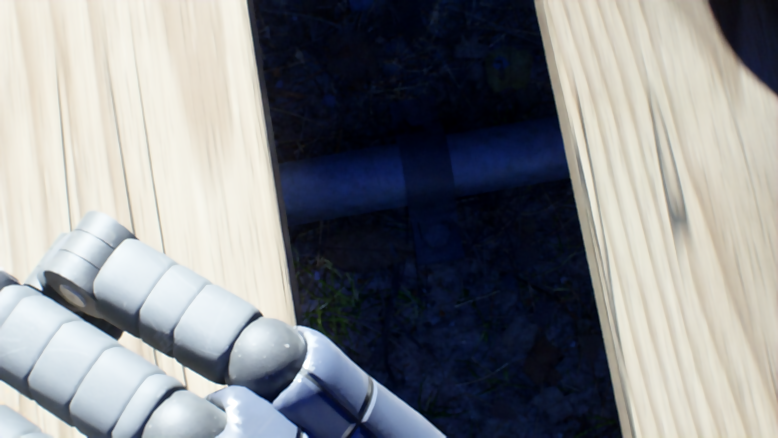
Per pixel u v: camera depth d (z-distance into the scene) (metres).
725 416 0.749
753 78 0.790
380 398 0.320
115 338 0.353
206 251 0.453
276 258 0.452
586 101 0.790
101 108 0.464
